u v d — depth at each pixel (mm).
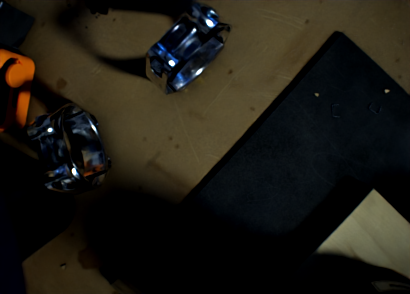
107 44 290
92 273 296
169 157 284
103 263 294
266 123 269
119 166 290
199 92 280
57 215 254
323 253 250
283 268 269
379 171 257
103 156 277
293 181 267
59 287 301
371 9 259
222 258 276
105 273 294
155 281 284
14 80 259
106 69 291
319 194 264
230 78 276
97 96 292
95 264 295
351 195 261
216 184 275
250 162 271
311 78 264
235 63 276
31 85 295
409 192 254
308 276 252
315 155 264
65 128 297
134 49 287
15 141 304
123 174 290
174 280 282
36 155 301
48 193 251
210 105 279
